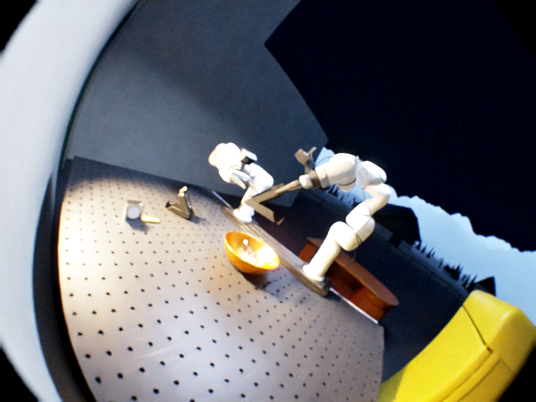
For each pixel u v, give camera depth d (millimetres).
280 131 5464
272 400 269
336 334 614
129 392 142
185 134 3341
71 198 453
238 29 2720
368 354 536
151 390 176
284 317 603
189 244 729
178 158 3498
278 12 2948
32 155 214
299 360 427
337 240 895
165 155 3240
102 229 471
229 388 267
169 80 2505
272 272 879
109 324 246
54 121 379
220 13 2257
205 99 3235
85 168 670
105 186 682
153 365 232
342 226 905
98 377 125
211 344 367
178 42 2176
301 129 6225
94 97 1693
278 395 288
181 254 640
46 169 456
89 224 441
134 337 264
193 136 3501
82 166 662
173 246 654
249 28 2847
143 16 1453
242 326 477
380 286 1791
